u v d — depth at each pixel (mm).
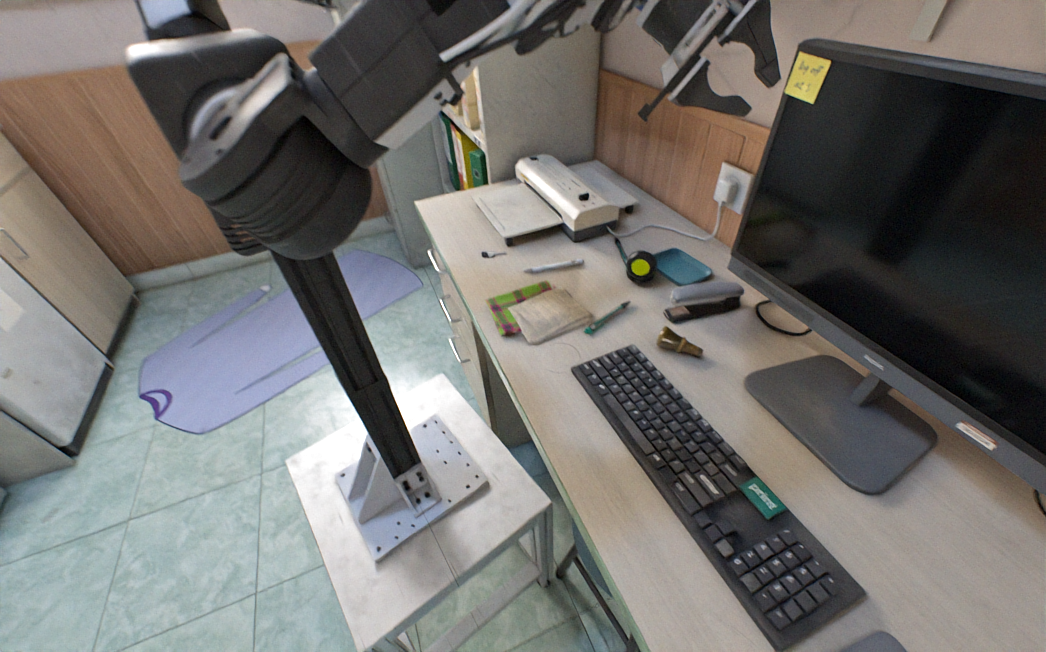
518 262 969
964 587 460
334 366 593
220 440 1572
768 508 514
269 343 1938
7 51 1633
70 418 1544
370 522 824
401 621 710
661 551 505
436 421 990
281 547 1275
